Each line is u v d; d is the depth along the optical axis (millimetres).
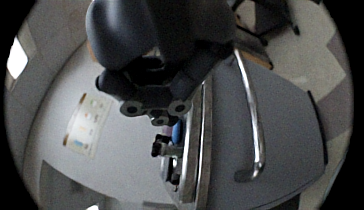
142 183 830
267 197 185
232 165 221
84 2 1054
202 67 83
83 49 1432
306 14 457
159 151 328
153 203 756
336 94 306
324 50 378
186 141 225
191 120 246
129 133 1019
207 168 202
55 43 897
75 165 740
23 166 407
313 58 512
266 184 203
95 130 953
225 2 57
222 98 303
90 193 2122
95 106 1064
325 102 409
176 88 98
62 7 708
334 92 325
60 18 783
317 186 275
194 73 87
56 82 1069
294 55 733
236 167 219
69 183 1372
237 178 195
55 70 1058
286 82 451
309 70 570
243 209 170
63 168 677
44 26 583
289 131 299
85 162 787
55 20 715
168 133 631
